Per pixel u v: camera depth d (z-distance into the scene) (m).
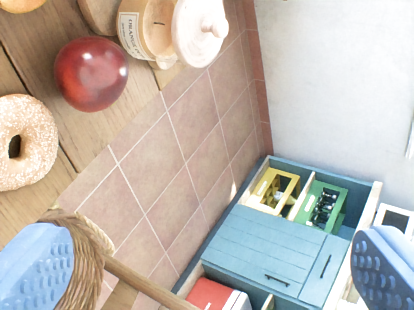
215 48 0.382
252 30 2.172
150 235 1.906
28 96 0.313
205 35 0.361
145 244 1.889
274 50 2.195
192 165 2.077
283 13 1.986
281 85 2.356
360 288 0.090
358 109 2.159
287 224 2.317
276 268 2.123
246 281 2.127
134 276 0.803
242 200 2.560
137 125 1.621
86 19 0.355
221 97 2.155
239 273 2.150
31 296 0.075
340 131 2.352
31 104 0.309
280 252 2.191
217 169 2.332
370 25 1.762
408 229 2.257
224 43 2.037
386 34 1.747
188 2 0.326
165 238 2.032
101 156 1.486
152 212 1.872
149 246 1.923
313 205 2.475
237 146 2.486
